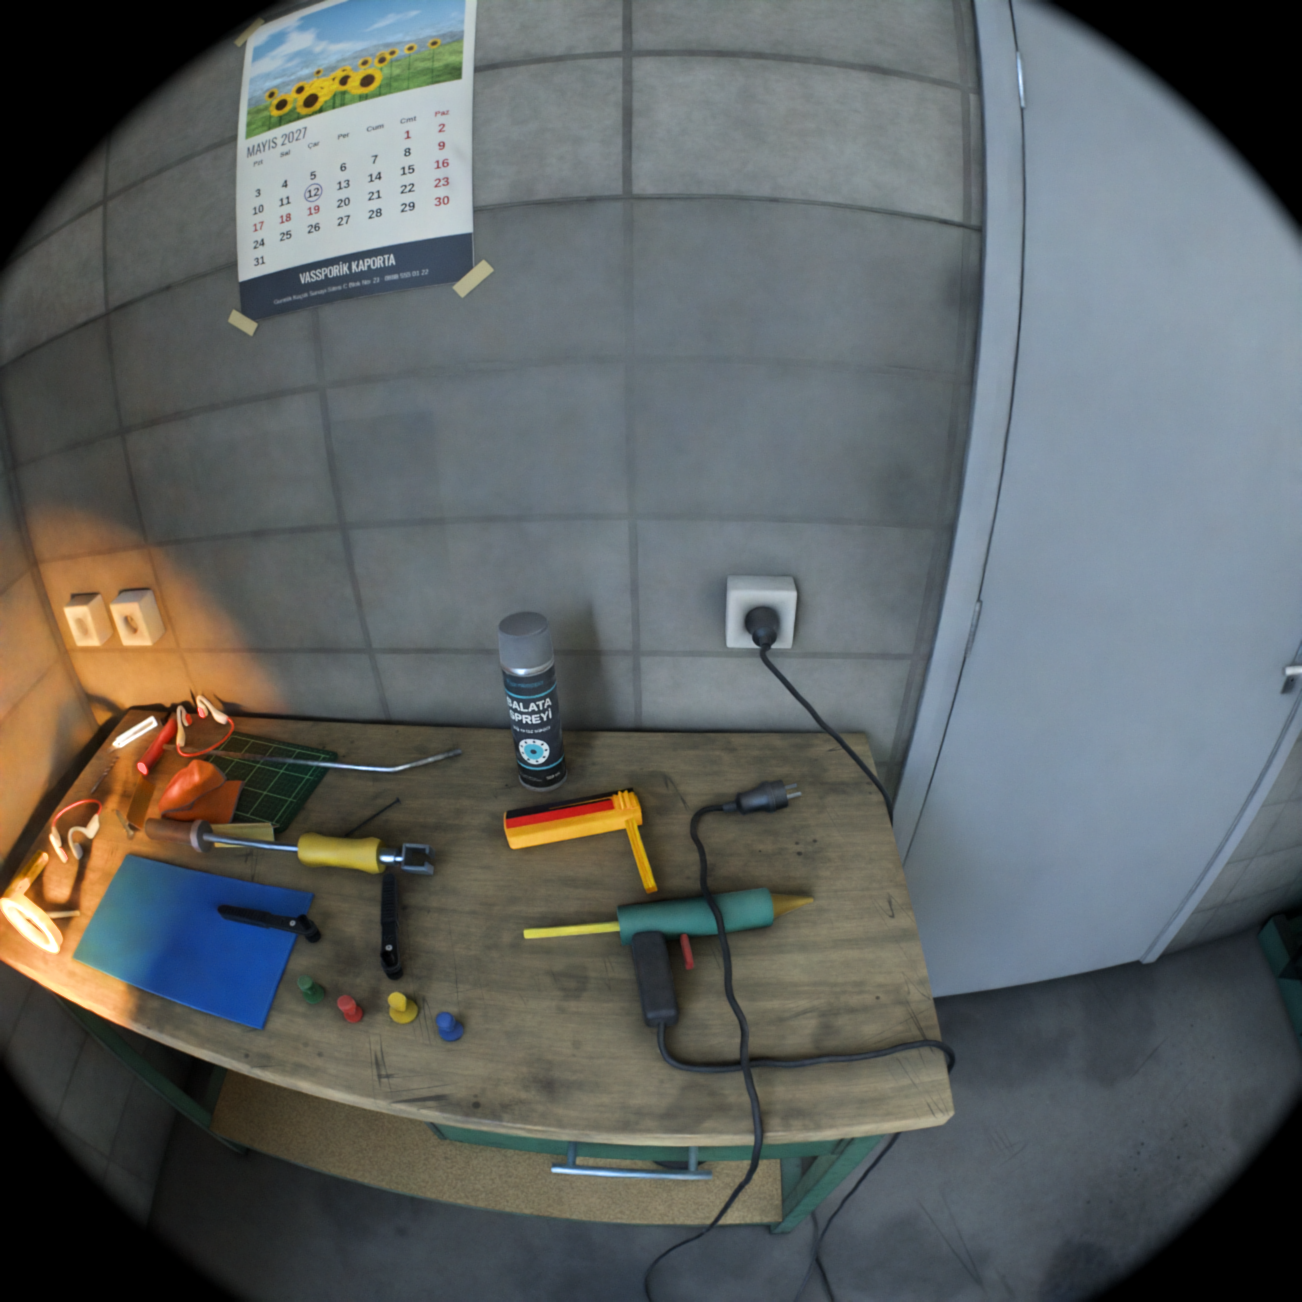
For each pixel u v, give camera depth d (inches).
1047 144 22.11
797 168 24.64
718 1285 36.92
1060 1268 32.15
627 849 33.27
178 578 36.60
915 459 32.21
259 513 34.35
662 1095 22.55
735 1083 22.93
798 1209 34.49
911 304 27.94
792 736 40.28
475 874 31.72
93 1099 32.68
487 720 41.72
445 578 36.57
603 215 26.28
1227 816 46.68
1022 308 27.43
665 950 26.87
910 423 31.22
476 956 27.80
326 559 35.97
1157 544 33.66
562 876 31.80
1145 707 40.16
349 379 30.42
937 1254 36.90
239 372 29.75
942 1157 45.24
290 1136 39.87
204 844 30.97
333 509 34.33
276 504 34.08
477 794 36.30
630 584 36.56
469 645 38.85
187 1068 47.88
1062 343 28.12
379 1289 33.67
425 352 29.84
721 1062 23.75
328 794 35.81
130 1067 31.67
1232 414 28.50
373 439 32.24
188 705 42.22
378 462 32.93
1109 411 29.75
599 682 39.97
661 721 41.36
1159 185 21.87
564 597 37.07
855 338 29.11
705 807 35.19
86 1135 29.69
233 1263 31.48
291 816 34.03
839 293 27.95
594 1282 37.14
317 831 33.43
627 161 24.76
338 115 22.24
